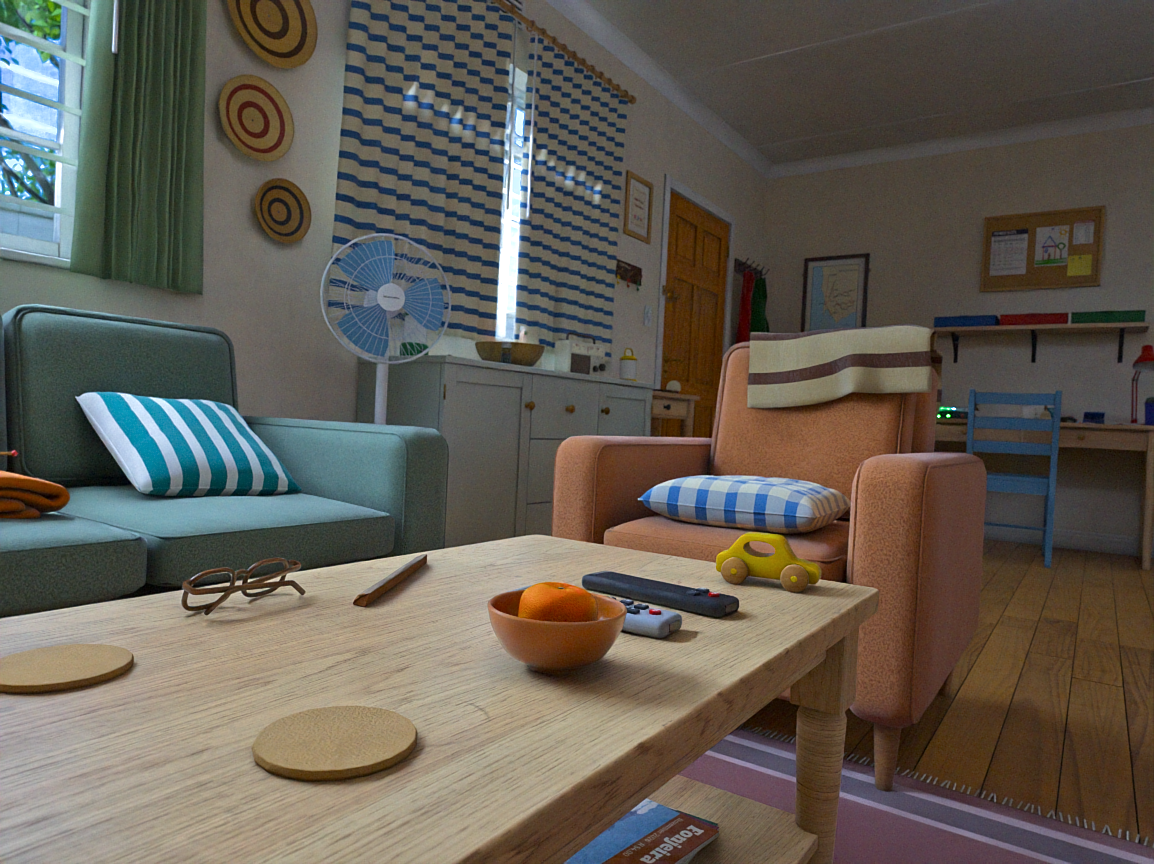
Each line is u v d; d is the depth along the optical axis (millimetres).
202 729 451
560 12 3538
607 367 4035
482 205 3026
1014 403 3936
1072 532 4620
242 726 458
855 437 1799
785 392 1897
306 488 1838
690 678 585
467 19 2874
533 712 502
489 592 837
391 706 501
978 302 4932
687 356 4834
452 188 2897
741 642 690
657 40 3901
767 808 992
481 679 560
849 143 5161
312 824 354
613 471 1663
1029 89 4241
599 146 3690
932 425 1894
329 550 1484
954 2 3430
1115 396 4515
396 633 665
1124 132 4504
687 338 4803
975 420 4038
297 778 395
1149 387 4424
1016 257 4797
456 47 2877
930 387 1713
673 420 4704
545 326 3414
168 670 547
